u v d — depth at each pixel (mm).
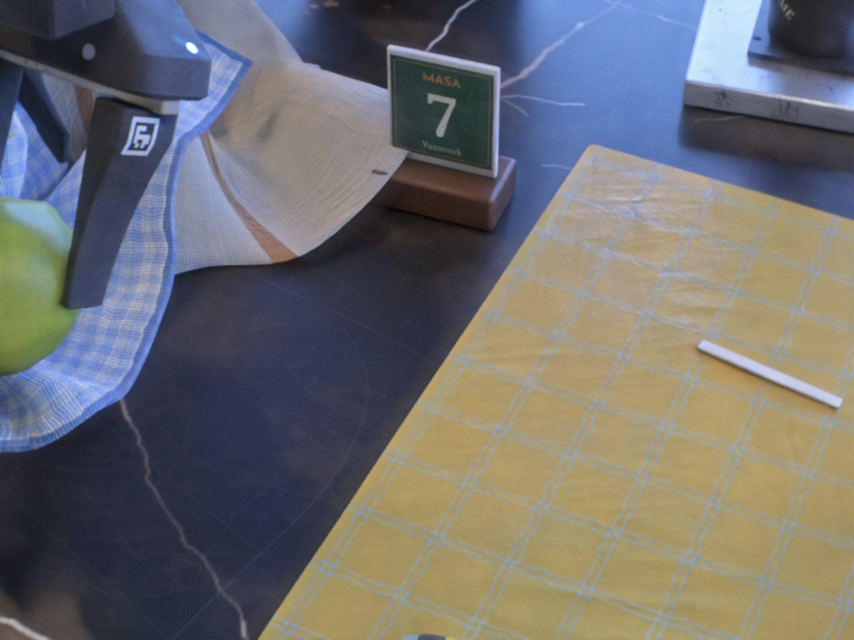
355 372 723
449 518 655
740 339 737
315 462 681
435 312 754
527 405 705
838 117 860
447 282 771
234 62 825
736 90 869
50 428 681
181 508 661
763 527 649
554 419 698
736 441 687
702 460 679
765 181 832
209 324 748
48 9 487
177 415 702
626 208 813
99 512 658
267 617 617
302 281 772
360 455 684
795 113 867
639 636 608
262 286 769
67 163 810
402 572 633
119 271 761
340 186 806
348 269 778
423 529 651
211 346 737
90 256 575
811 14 868
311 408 706
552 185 829
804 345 734
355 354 732
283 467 679
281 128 832
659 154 850
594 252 786
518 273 774
